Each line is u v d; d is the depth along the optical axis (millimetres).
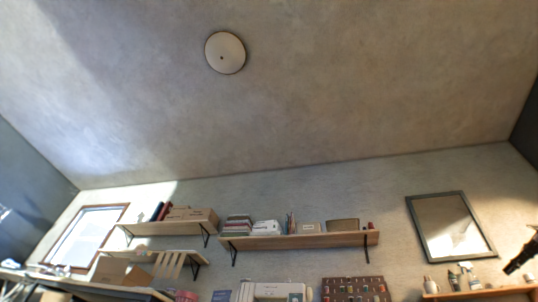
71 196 3368
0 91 2294
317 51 1783
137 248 2158
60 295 1520
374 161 2425
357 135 2292
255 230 1940
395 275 1560
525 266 1330
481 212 1700
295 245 1874
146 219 2425
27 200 2751
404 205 1951
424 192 1988
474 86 1815
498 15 1439
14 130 2689
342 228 1737
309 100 2083
